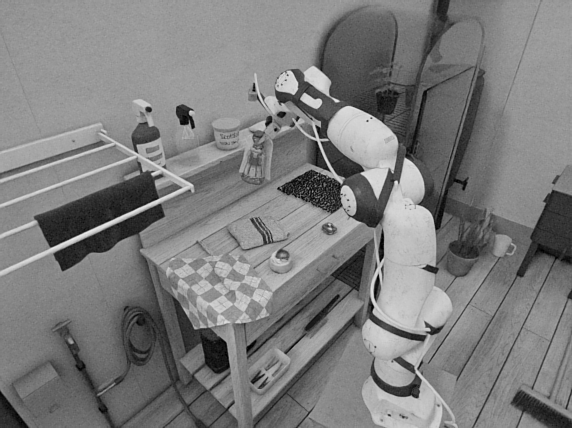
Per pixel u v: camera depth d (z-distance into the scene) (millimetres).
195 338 1894
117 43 1076
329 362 2001
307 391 1870
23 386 1233
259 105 1590
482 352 2058
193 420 1738
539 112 2402
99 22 1021
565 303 2348
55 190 1106
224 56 1363
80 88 1050
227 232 1491
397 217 795
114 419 1681
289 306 1389
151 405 1807
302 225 1533
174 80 1254
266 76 1555
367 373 1185
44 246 1146
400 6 2100
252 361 1756
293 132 1786
